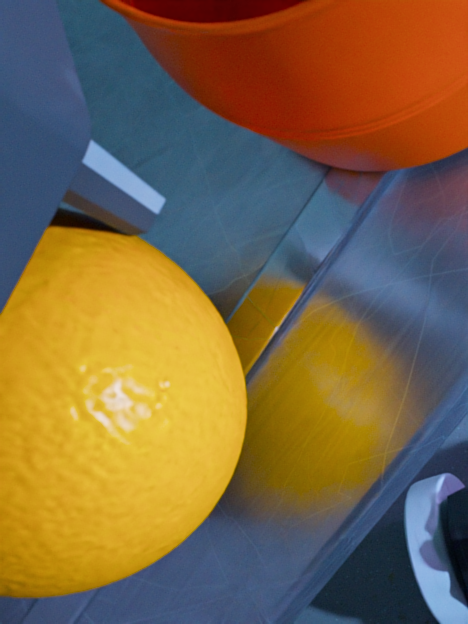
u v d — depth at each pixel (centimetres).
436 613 82.4
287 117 12.2
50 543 11.4
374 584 104.3
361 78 11.2
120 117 17.3
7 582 12.0
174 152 17.1
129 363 11.1
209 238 17.1
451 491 87.8
